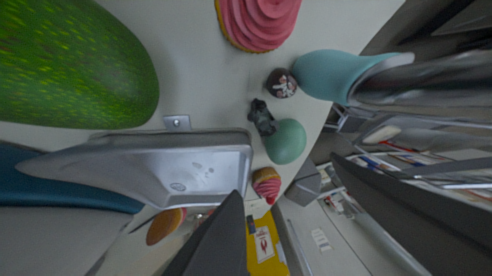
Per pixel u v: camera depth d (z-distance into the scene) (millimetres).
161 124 136
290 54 121
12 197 126
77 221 150
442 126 1230
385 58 63
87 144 113
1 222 125
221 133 158
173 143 128
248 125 170
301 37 111
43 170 107
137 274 576
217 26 91
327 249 966
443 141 1069
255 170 242
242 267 56
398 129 1058
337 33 117
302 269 865
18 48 56
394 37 1038
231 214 66
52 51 58
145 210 263
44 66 58
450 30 966
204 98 133
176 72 106
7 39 56
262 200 368
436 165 852
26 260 138
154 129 137
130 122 79
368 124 1284
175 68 104
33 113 63
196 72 113
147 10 82
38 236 137
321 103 176
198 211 349
